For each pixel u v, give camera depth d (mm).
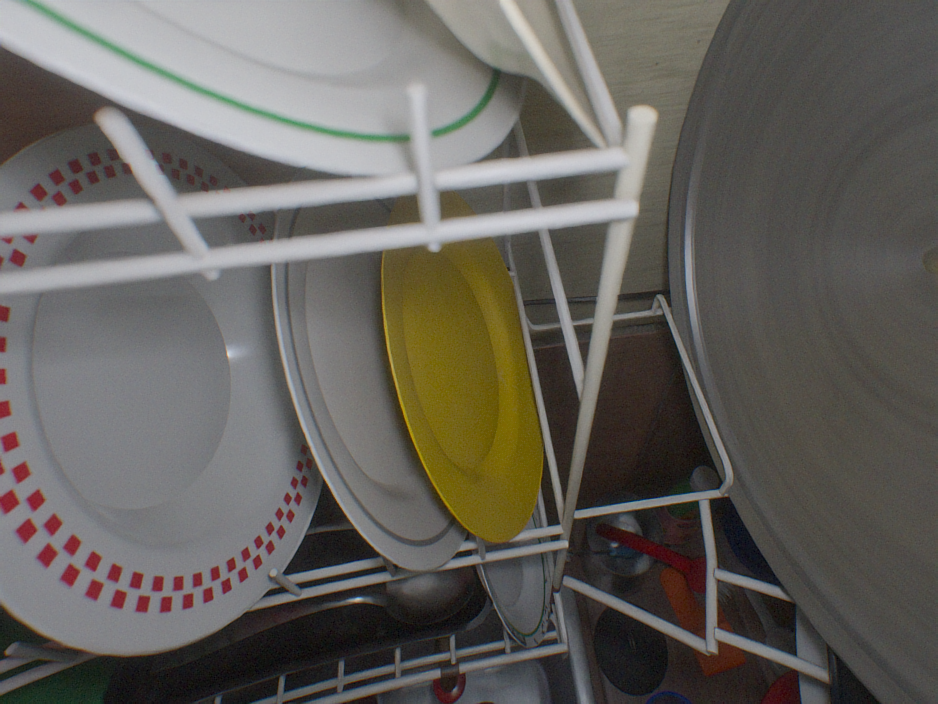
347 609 416
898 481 270
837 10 288
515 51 118
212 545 280
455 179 122
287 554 320
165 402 309
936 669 250
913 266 264
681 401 704
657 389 673
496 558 319
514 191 425
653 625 344
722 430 359
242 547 295
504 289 408
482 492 300
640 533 947
